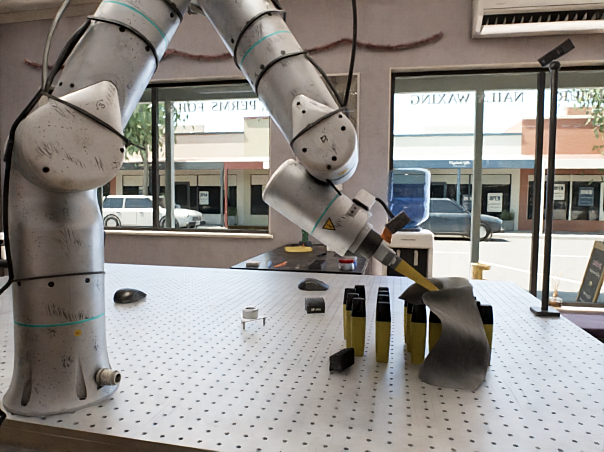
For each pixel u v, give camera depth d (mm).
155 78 3335
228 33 701
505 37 2843
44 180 540
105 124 557
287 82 673
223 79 3296
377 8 2988
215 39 3224
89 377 624
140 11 593
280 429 558
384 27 2987
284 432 551
